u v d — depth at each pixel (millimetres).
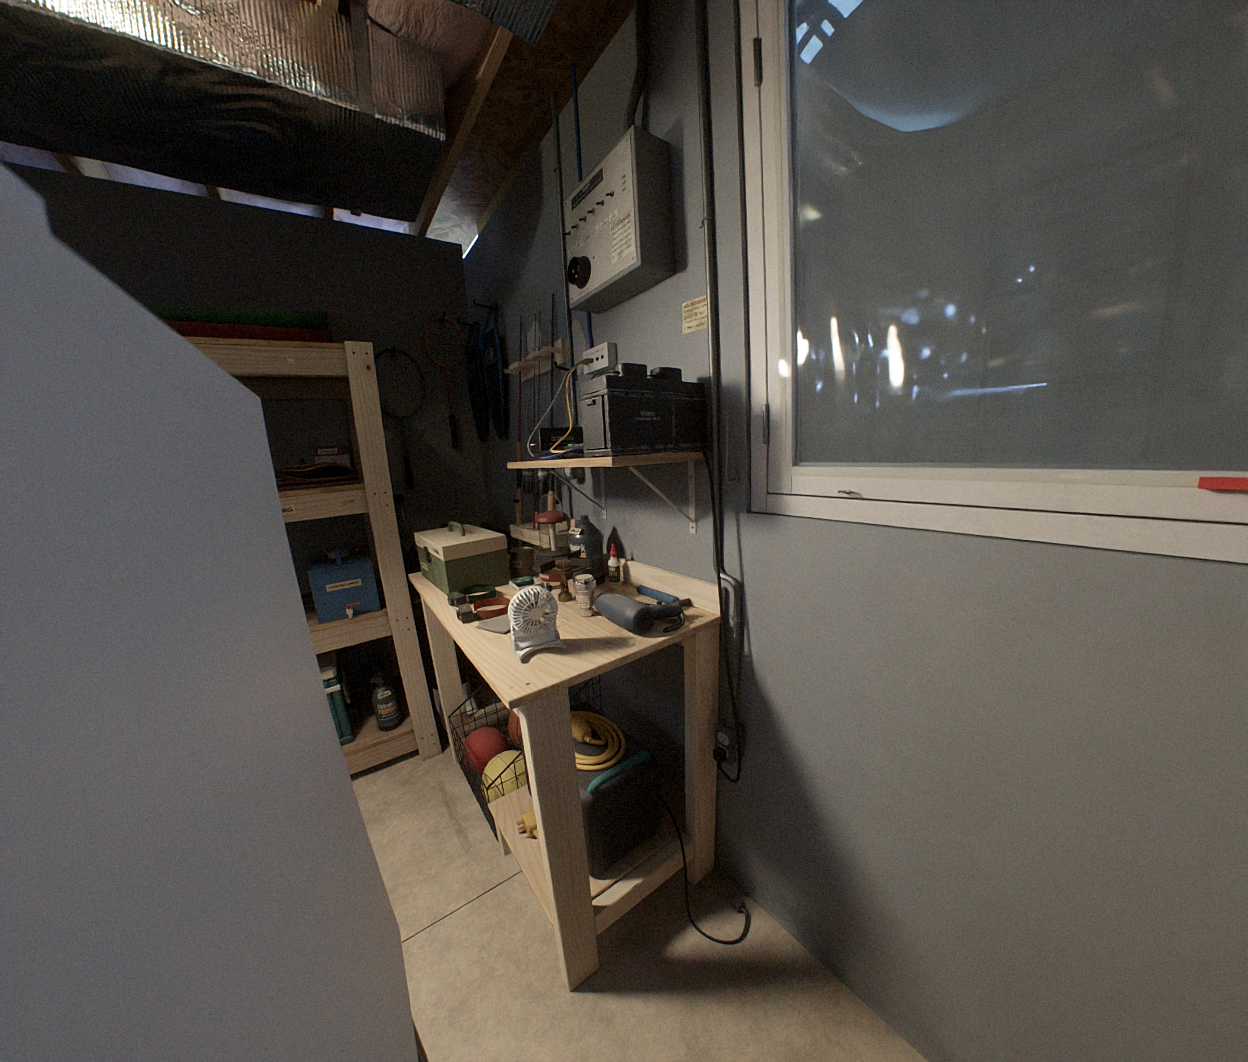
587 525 1222
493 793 1301
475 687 2248
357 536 1927
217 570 162
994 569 534
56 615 73
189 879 95
